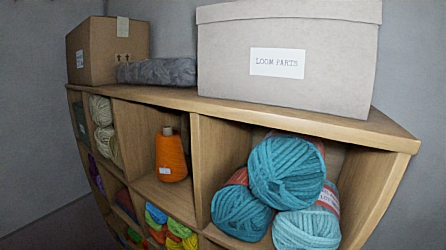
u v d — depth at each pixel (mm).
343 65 181
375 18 143
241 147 456
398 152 137
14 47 460
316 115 199
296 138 251
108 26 480
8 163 491
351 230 205
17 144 532
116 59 537
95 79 486
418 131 286
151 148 555
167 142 472
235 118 227
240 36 236
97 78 491
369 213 167
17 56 481
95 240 937
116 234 994
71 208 798
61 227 727
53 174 706
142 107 500
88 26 432
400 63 284
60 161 744
